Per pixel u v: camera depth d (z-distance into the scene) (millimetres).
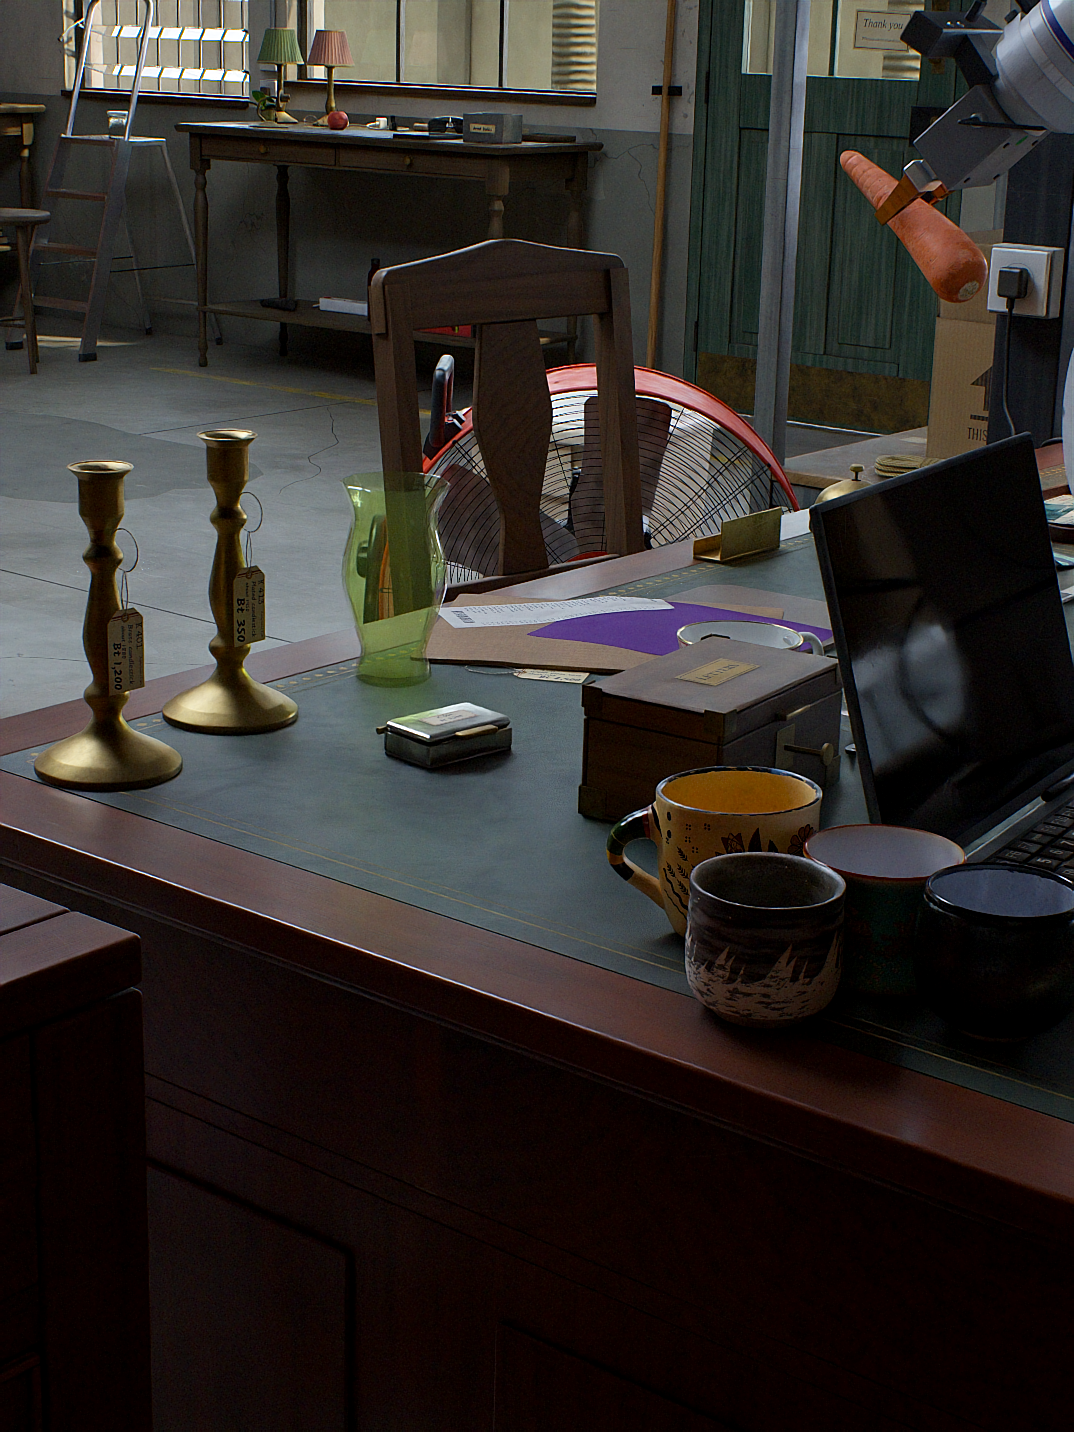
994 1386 1088
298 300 8729
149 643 4810
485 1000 1202
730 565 2168
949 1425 1109
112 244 8615
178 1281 1455
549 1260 1254
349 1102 1329
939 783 1348
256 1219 1394
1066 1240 1012
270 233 8930
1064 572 2176
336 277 8763
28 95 9630
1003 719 1430
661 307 7864
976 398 3788
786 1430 1174
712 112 7580
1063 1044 1161
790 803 1302
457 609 1965
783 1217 1147
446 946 1262
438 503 3513
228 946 1341
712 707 1412
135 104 8595
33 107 9474
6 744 1586
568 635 1884
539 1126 1238
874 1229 1113
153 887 1351
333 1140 1344
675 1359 1211
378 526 3488
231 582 1627
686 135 7661
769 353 3756
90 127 9436
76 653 4719
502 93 8060
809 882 1198
